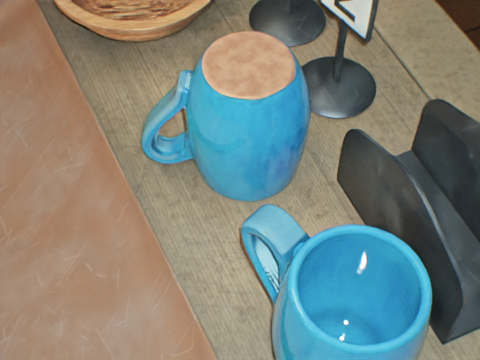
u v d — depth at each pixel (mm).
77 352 511
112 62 669
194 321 506
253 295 541
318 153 614
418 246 503
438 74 665
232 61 521
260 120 510
